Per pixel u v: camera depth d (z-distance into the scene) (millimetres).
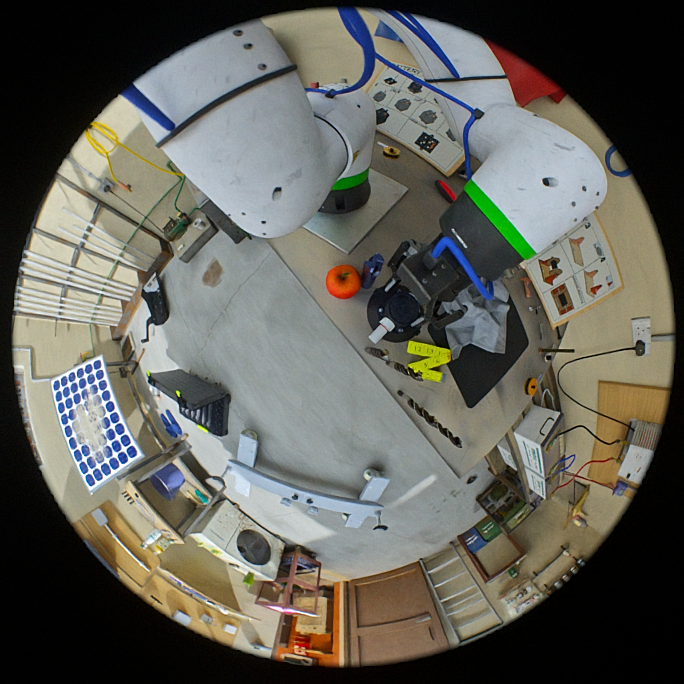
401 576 911
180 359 1152
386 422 1148
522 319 350
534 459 420
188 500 885
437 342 342
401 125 311
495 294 326
